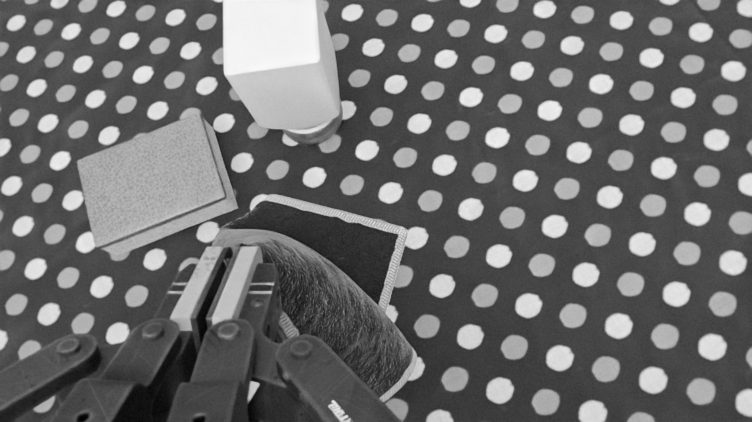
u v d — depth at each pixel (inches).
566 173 12.69
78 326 12.94
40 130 14.68
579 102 13.17
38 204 14.03
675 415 10.96
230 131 14.01
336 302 8.91
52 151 14.44
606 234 12.18
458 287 12.21
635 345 11.44
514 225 12.48
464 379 11.63
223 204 12.83
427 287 12.29
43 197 14.07
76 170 14.19
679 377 11.16
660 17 13.59
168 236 13.36
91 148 14.33
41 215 13.92
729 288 11.55
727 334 11.29
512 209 12.59
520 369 11.56
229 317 5.60
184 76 14.65
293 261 7.99
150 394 4.79
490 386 11.53
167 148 13.00
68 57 15.29
